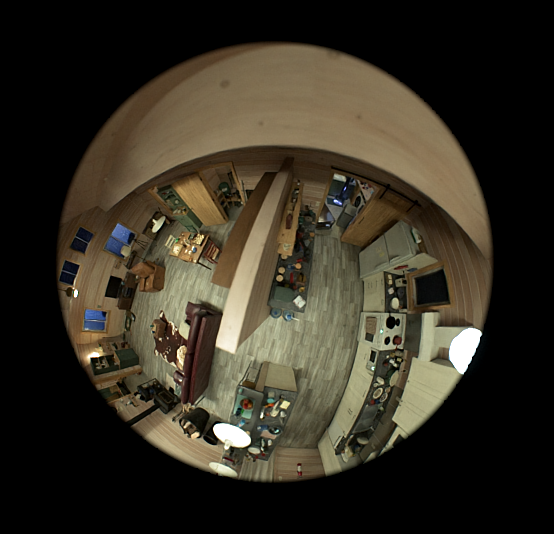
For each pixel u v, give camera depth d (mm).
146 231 3158
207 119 263
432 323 607
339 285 2633
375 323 1580
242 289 685
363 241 2727
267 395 1145
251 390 1064
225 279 923
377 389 883
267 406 1020
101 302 1361
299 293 1784
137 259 3124
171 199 2565
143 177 550
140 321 2403
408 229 1248
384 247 1767
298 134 330
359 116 171
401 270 1476
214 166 1695
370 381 1067
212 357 2036
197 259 2345
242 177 1945
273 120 285
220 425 393
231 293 679
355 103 131
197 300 2705
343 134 268
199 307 2152
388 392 779
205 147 416
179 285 2898
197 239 2491
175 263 3211
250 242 807
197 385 1314
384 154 257
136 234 2935
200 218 3251
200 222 3635
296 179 1787
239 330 592
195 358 1467
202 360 1600
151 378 1558
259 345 2240
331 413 1282
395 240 1456
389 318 1404
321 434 951
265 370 1701
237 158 1540
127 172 431
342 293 2551
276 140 377
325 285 2667
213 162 1618
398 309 1427
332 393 1569
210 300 2695
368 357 1457
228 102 200
